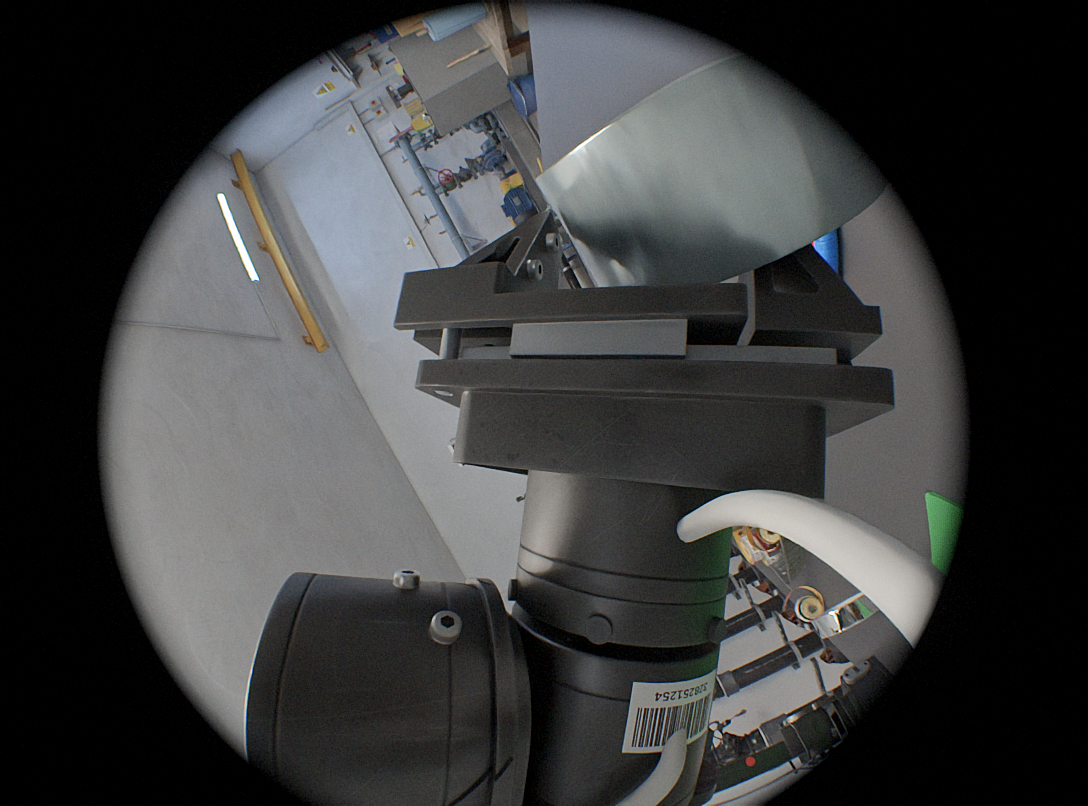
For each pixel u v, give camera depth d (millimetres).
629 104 444
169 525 1883
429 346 115
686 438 76
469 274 96
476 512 4913
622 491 81
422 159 4356
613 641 76
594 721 74
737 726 1863
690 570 79
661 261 102
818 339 93
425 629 72
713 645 87
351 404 4475
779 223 83
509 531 4917
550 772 75
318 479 3332
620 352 82
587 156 91
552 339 88
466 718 63
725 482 72
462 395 97
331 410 4027
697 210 87
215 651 1784
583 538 82
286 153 4439
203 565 1980
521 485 4823
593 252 120
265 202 4534
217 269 3175
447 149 4321
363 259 4573
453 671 67
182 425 2249
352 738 56
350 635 66
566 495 86
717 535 83
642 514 79
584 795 71
